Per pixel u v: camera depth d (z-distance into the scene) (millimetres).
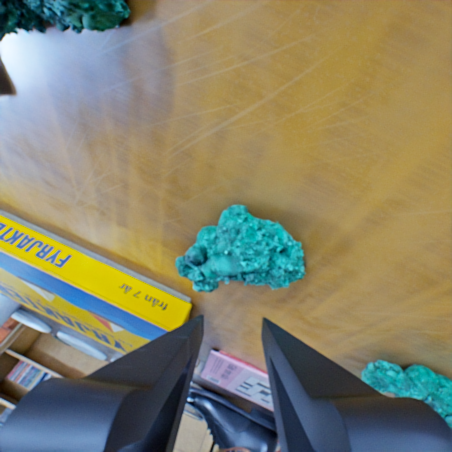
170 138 148
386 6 81
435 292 159
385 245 147
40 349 2161
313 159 126
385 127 105
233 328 317
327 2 85
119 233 249
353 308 201
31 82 155
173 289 297
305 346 88
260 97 114
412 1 79
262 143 130
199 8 99
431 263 145
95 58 129
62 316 433
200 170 157
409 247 143
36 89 157
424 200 121
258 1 91
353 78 98
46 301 390
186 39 108
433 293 160
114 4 100
